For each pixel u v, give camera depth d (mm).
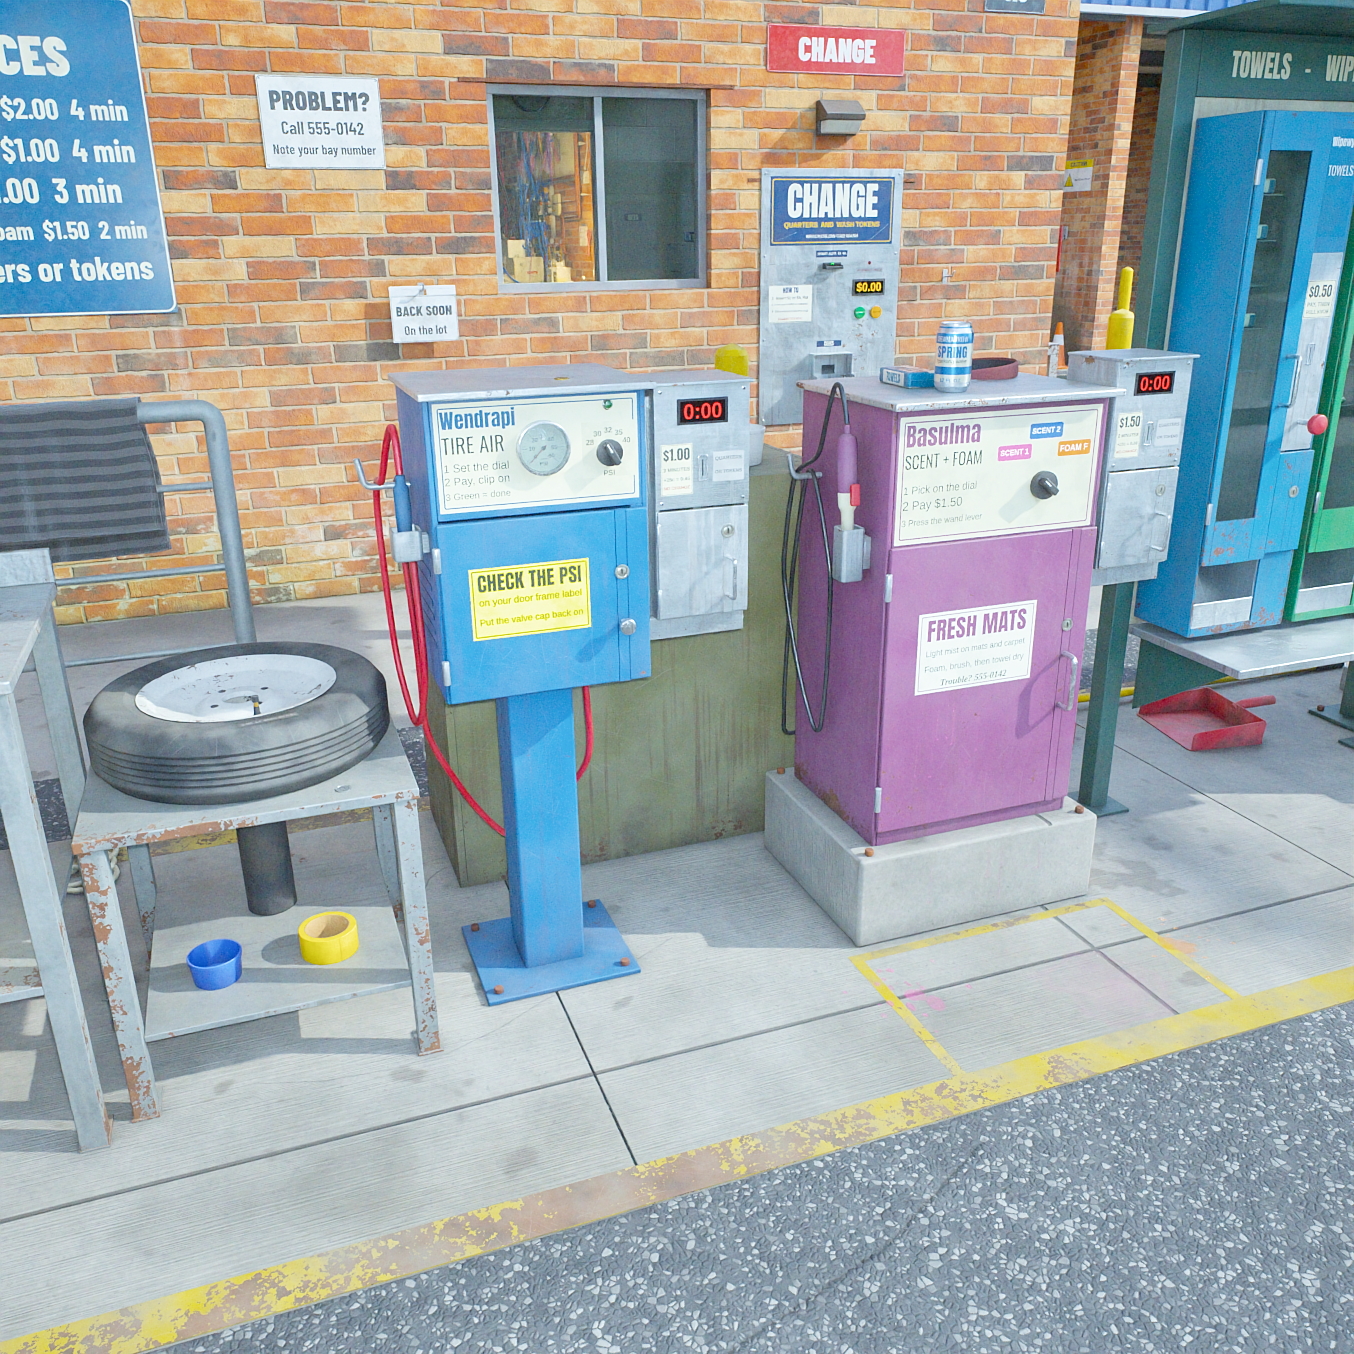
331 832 2867
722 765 2744
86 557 2364
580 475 1924
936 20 4884
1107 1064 2029
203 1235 1706
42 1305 1597
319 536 4694
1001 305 5416
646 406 1965
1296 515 2600
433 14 4243
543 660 1994
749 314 5013
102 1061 2073
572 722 2164
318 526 4680
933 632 2228
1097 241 12138
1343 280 2473
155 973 2067
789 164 4865
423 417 1809
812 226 4978
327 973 2060
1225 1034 2100
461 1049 2091
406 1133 1895
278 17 4083
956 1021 2146
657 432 1946
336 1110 1948
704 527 2027
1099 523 2305
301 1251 1676
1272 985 2236
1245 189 2313
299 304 4398
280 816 1841
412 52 4259
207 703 2003
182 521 4500
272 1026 2159
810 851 2521
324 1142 1879
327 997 1995
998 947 2367
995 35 4992
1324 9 2150
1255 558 2599
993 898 2451
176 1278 1635
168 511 4472
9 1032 2153
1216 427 2461
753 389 5129
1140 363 2208
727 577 2073
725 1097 1965
